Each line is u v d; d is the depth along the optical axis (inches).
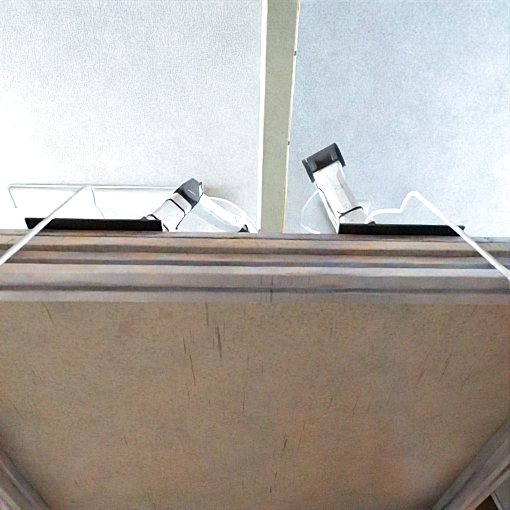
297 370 22.47
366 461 30.33
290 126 76.41
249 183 83.96
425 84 72.27
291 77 62.45
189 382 22.85
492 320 20.27
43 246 16.32
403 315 19.80
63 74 69.16
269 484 32.45
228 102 73.14
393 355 21.88
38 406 23.91
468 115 76.21
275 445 28.15
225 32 65.88
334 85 71.85
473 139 79.36
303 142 78.56
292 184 84.46
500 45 68.54
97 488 31.78
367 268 16.13
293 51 60.09
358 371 22.73
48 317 19.01
